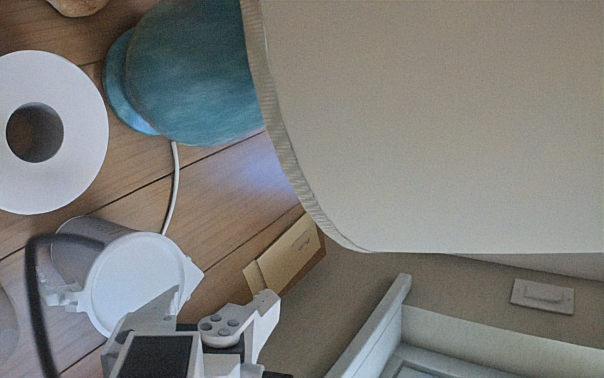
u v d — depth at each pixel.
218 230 0.498
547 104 0.078
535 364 0.470
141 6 0.359
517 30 0.073
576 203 0.092
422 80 0.091
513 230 0.115
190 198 0.453
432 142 0.100
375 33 0.091
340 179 0.126
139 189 0.394
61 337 0.326
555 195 0.093
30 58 0.193
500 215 0.110
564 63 0.071
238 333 0.164
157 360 0.116
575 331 0.435
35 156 0.244
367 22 0.091
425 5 0.082
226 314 0.177
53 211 0.315
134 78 0.268
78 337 0.342
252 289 0.567
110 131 0.356
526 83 0.078
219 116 0.268
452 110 0.091
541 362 0.462
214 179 0.482
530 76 0.077
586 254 0.511
